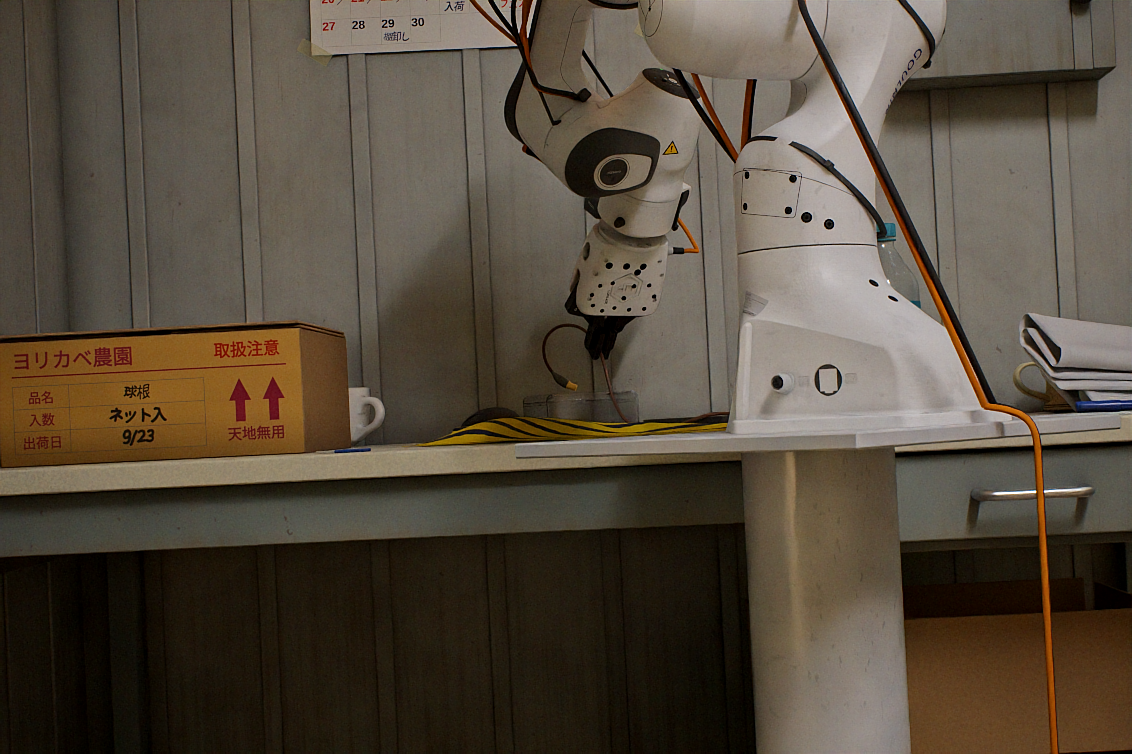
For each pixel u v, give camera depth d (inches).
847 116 54.92
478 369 92.76
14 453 74.40
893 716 54.60
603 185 76.67
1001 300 91.70
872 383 52.37
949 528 67.28
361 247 93.17
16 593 84.27
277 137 93.66
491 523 68.46
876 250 55.87
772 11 54.20
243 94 93.63
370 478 68.75
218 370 74.06
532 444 56.11
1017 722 72.78
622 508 68.24
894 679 54.76
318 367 77.62
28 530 69.32
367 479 68.73
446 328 93.03
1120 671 72.61
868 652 54.19
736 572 91.92
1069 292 91.38
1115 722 72.75
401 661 92.80
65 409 74.33
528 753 92.40
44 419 74.37
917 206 91.99
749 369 54.82
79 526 69.22
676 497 68.15
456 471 67.78
